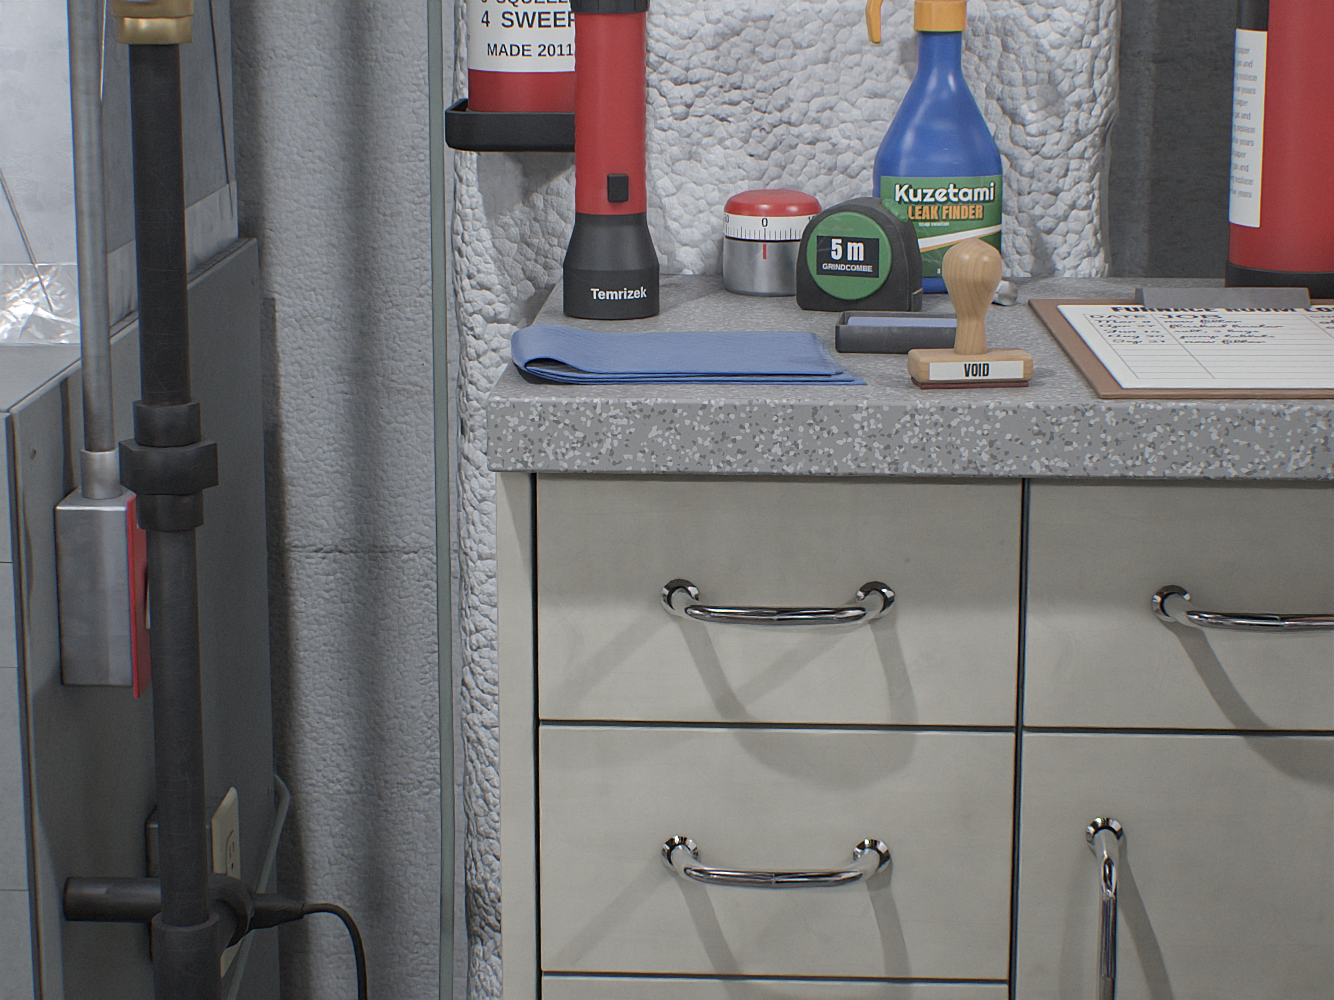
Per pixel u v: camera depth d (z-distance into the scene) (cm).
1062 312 180.6
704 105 198.3
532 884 166.2
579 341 169.1
